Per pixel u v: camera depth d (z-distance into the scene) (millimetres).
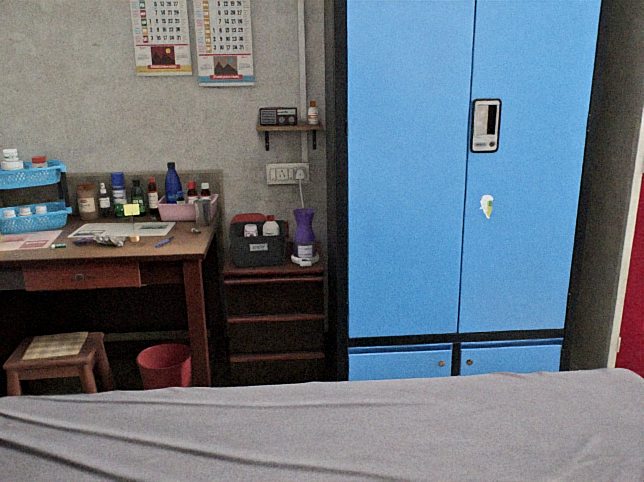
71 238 2309
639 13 2041
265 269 2409
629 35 2104
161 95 2562
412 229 2111
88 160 2621
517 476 1040
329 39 2124
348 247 2115
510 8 1914
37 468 1080
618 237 2219
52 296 2731
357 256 2127
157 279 2165
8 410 1259
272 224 2522
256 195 2718
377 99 1970
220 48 2502
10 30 2447
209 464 1083
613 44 2208
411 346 2247
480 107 1999
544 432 1159
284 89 2588
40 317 2727
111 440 1153
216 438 1156
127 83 2538
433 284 2178
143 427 1195
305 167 2665
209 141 2632
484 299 2210
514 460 1082
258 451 1116
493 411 1231
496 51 1950
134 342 2733
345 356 2240
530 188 2095
